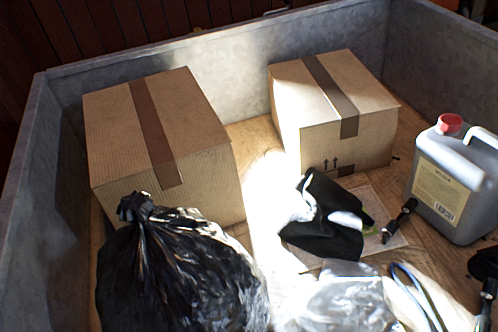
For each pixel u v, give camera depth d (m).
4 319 0.528
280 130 1.155
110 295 0.566
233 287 0.585
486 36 0.862
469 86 0.965
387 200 0.959
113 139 0.849
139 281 0.550
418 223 0.896
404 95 1.248
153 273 0.553
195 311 0.541
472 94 0.963
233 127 1.269
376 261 0.836
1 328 0.516
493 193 0.715
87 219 1.014
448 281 0.782
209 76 1.155
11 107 1.509
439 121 0.788
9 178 0.690
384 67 1.313
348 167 1.017
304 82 1.042
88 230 0.995
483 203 0.735
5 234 0.588
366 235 0.887
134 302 0.549
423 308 0.748
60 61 2.072
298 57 1.203
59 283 0.732
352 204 0.927
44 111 0.936
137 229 0.569
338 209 0.915
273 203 0.999
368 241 0.874
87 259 0.923
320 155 0.967
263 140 1.198
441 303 0.751
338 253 0.851
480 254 0.798
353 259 0.840
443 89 1.061
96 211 1.058
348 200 0.938
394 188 0.985
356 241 0.861
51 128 0.949
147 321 0.543
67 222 0.867
